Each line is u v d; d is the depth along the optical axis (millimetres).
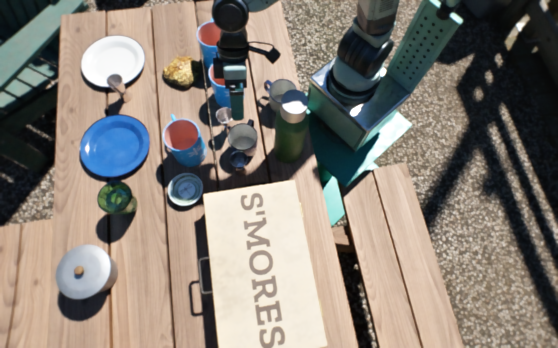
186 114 1093
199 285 838
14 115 1530
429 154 1914
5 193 1742
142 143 1041
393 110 1081
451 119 1994
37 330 1151
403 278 1262
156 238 962
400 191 1367
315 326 814
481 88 2074
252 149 997
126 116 1063
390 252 1285
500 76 2110
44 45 1386
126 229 967
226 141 1069
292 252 868
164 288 920
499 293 1682
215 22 673
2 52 1352
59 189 996
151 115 1087
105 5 2161
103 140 1049
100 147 1042
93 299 903
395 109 1104
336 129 1189
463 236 1768
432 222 1786
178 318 897
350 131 1125
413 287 1247
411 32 941
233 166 1043
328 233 986
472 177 1879
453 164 1900
